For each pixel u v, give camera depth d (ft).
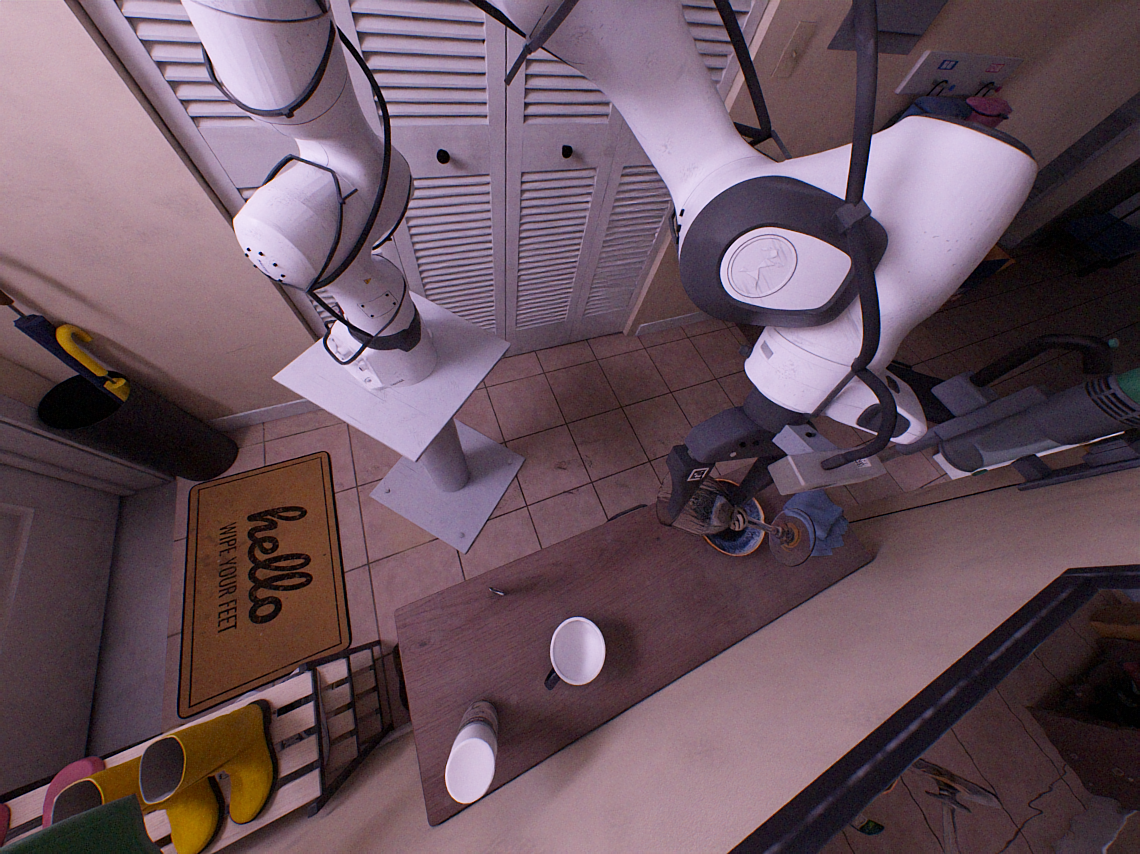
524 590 1.982
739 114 3.602
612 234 4.497
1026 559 1.575
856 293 0.711
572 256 4.567
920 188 0.615
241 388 4.187
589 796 1.278
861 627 1.613
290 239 1.256
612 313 5.922
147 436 3.452
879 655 1.351
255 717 2.210
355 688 3.396
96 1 1.826
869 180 0.636
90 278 2.727
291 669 3.617
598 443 5.415
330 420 4.935
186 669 3.497
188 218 2.639
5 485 3.092
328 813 2.218
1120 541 1.403
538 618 1.928
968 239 0.630
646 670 1.892
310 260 1.319
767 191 0.653
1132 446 2.066
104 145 2.182
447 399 2.379
